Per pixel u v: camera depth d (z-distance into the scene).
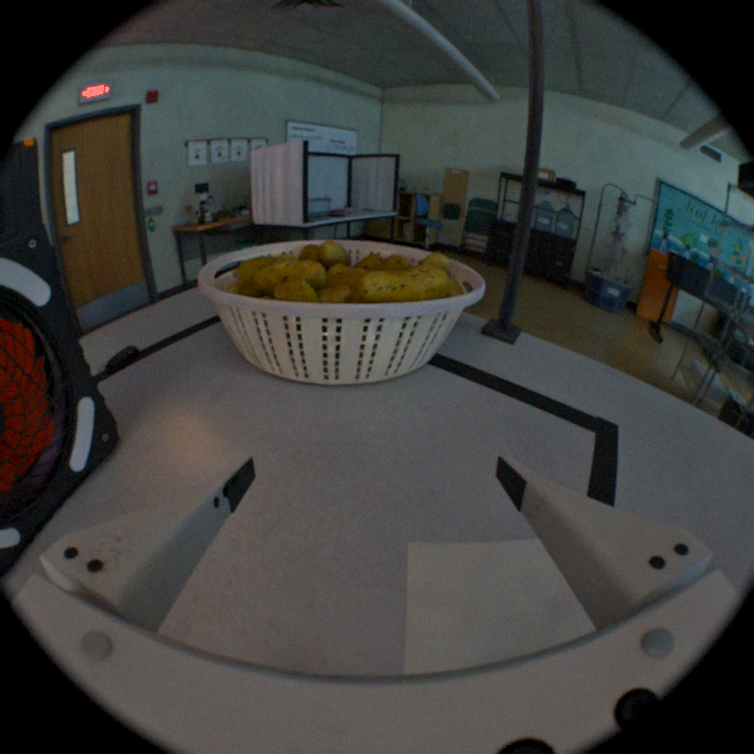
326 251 0.455
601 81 1.782
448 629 0.154
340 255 0.468
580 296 3.566
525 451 0.291
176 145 2.147
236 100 2.361
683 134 1.767
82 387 0.204
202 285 0.337
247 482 0.108
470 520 0.228
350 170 3.268
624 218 2.688
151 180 2.132
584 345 2.336
